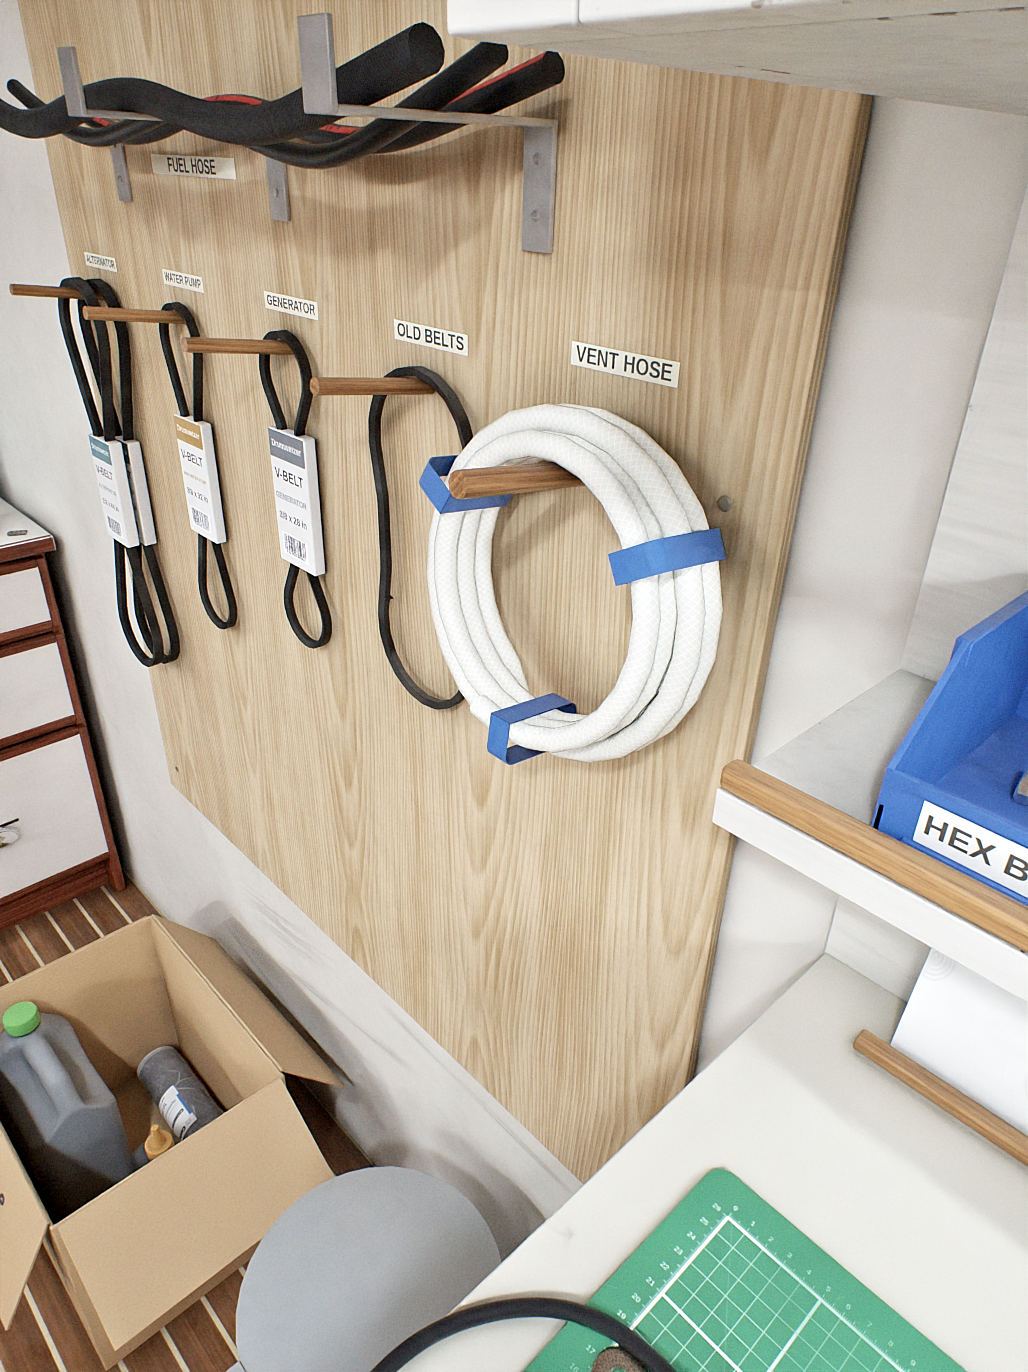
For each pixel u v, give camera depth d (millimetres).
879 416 467
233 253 830
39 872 1749
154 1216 1052
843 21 145
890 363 454
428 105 497
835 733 434
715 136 466
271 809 1203
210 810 1383
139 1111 1470
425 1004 1054
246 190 783
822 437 493
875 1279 422
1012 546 431
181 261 904
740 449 515
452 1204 1004
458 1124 1134
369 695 914
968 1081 502
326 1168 1152
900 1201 454
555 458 531
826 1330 399
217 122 564
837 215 435
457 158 597
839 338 469
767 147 449
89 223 1026
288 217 748
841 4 129
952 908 328
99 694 1669
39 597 1555
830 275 449
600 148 517
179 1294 1027
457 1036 1021
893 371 455
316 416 819
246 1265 1276
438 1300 909
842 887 361
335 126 623
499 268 602
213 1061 1424
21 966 1726
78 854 1792
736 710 578
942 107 402
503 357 626
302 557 883
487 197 590
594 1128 871
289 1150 1143
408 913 1010
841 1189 459
